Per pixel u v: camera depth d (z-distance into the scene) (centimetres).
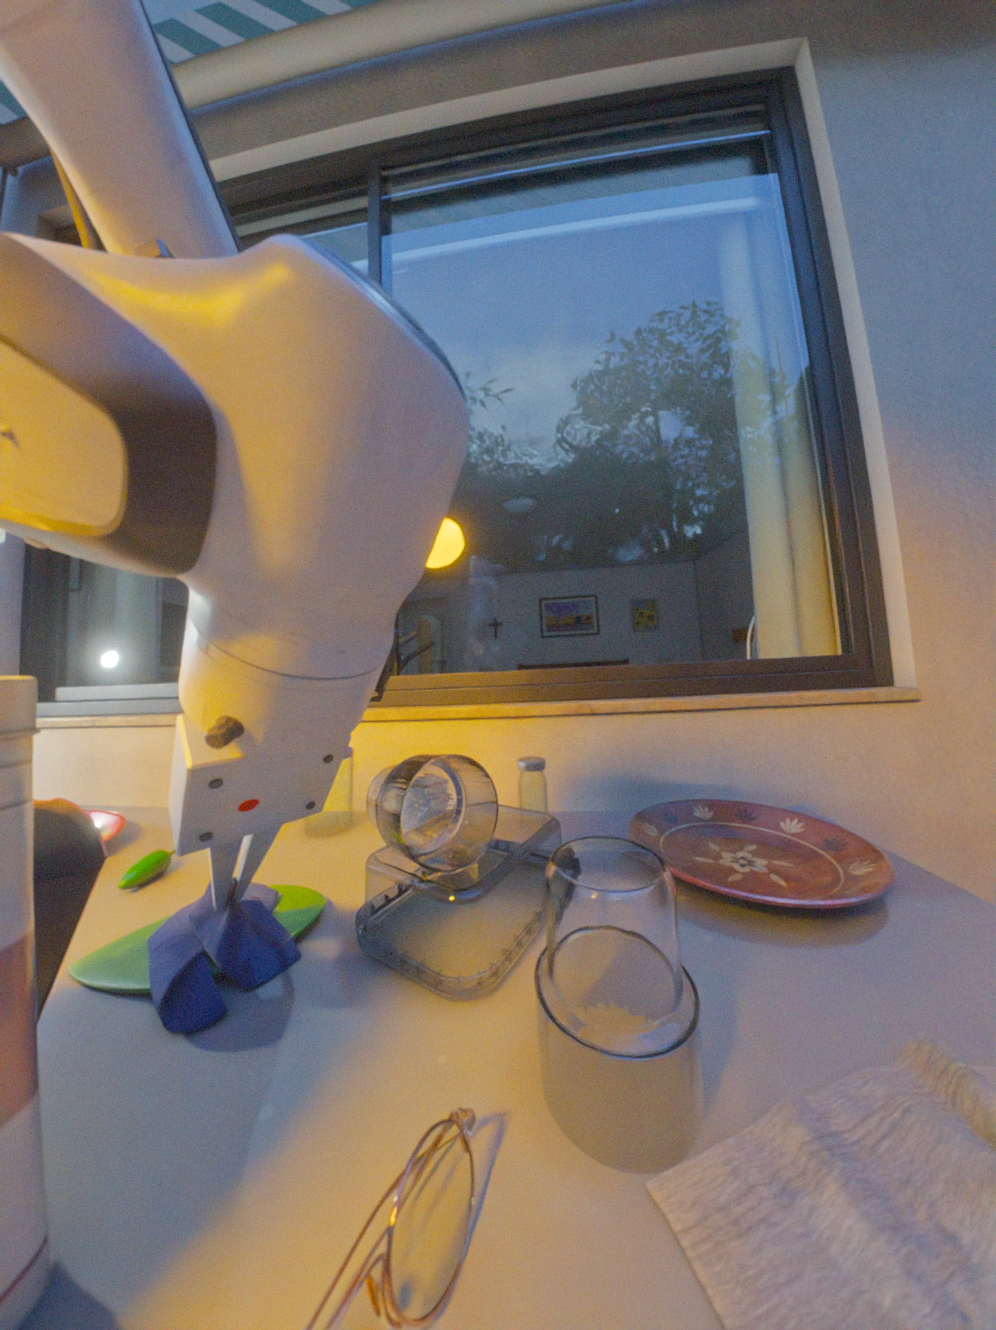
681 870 35.3
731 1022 21.1
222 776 17.9
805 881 33.4
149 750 71.0
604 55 68.9
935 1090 16.2
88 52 12.8
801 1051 19.0
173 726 70.6
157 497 10.3
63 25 12.2
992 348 57.4
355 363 9.9
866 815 55.7
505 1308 11.3
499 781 62.7
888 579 59.8
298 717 15.3
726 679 62.7
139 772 71.0
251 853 25.4
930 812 54.6
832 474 63.2
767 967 24.8
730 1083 17.8
